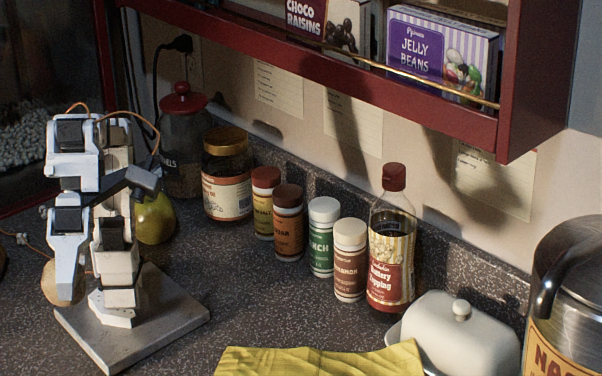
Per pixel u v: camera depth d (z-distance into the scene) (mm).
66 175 844
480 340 960
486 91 858
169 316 1099
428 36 897
